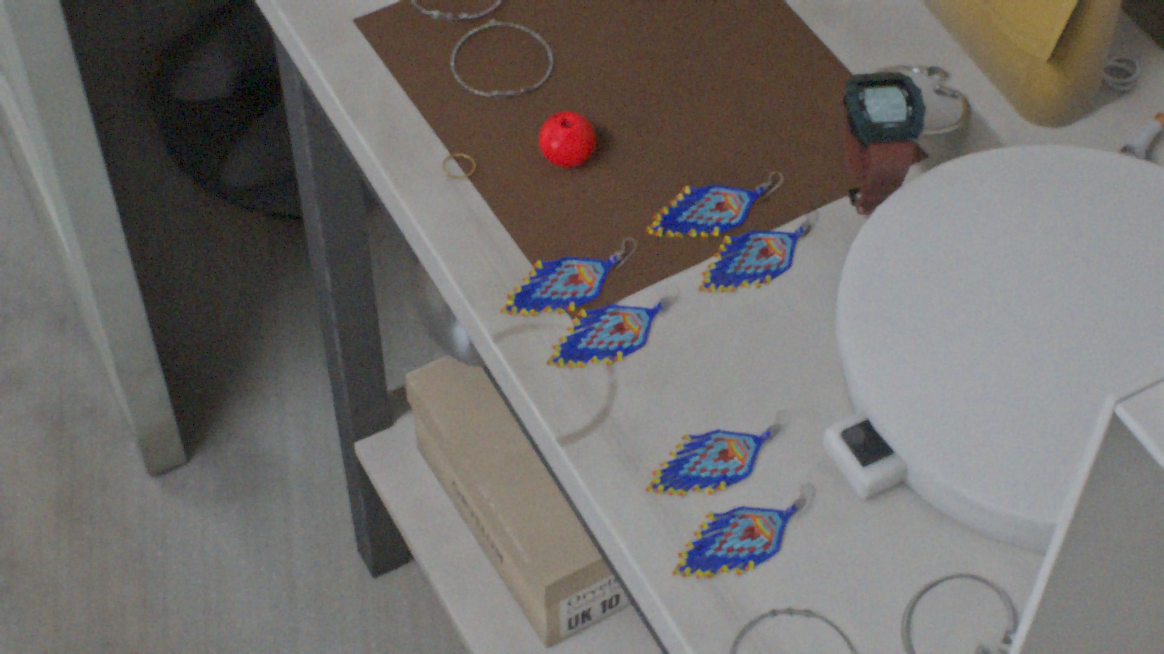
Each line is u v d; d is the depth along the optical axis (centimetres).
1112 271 102.5
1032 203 105.3
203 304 215.3
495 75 116.4
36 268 218.2
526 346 104.4
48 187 179.3
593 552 156.0
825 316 105.8
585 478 99.4
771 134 113.7
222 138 228.5
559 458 101.1
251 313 214.6
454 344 117.4
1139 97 115.8
